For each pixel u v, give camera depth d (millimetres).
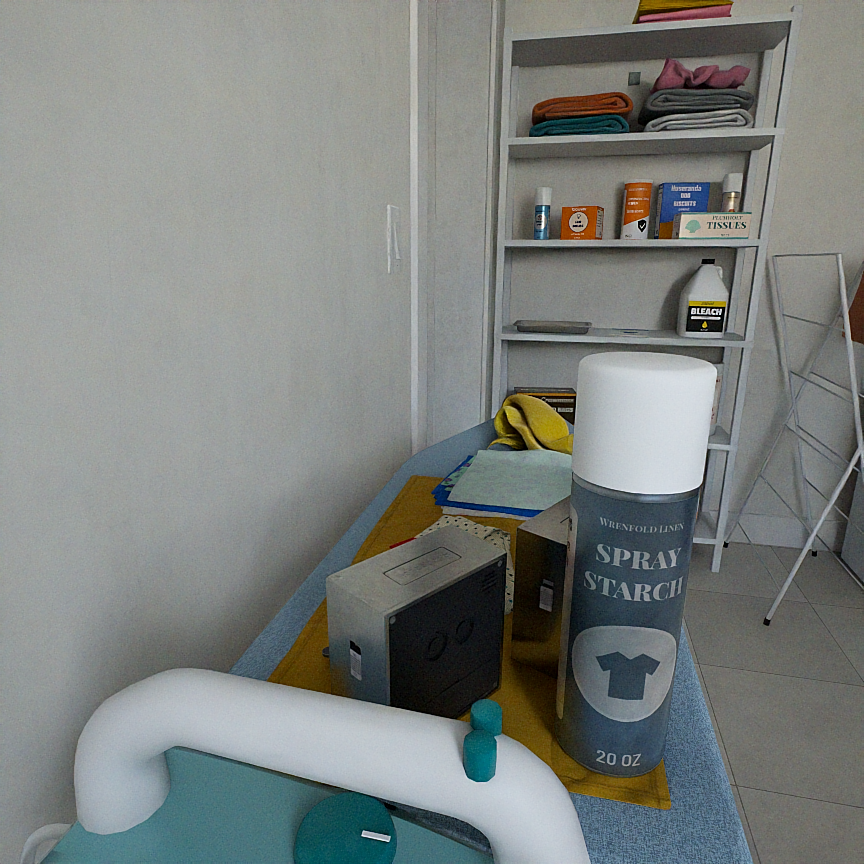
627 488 298
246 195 587
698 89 2058
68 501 398
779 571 2358
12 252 346
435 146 2084
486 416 2393
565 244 2154
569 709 353
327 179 773
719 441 2250
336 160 797
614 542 309
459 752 212
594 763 346
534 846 205
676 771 353
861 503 2293
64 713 406
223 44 533
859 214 2202
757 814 1321
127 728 237
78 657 415
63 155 376
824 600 2158
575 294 2496
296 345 716
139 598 472
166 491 496
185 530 525
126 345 441
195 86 499
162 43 457
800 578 2307
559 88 2311
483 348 2275
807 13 2082
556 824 208
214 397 555
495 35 1992
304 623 494
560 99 2060
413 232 1172
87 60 389
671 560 309
